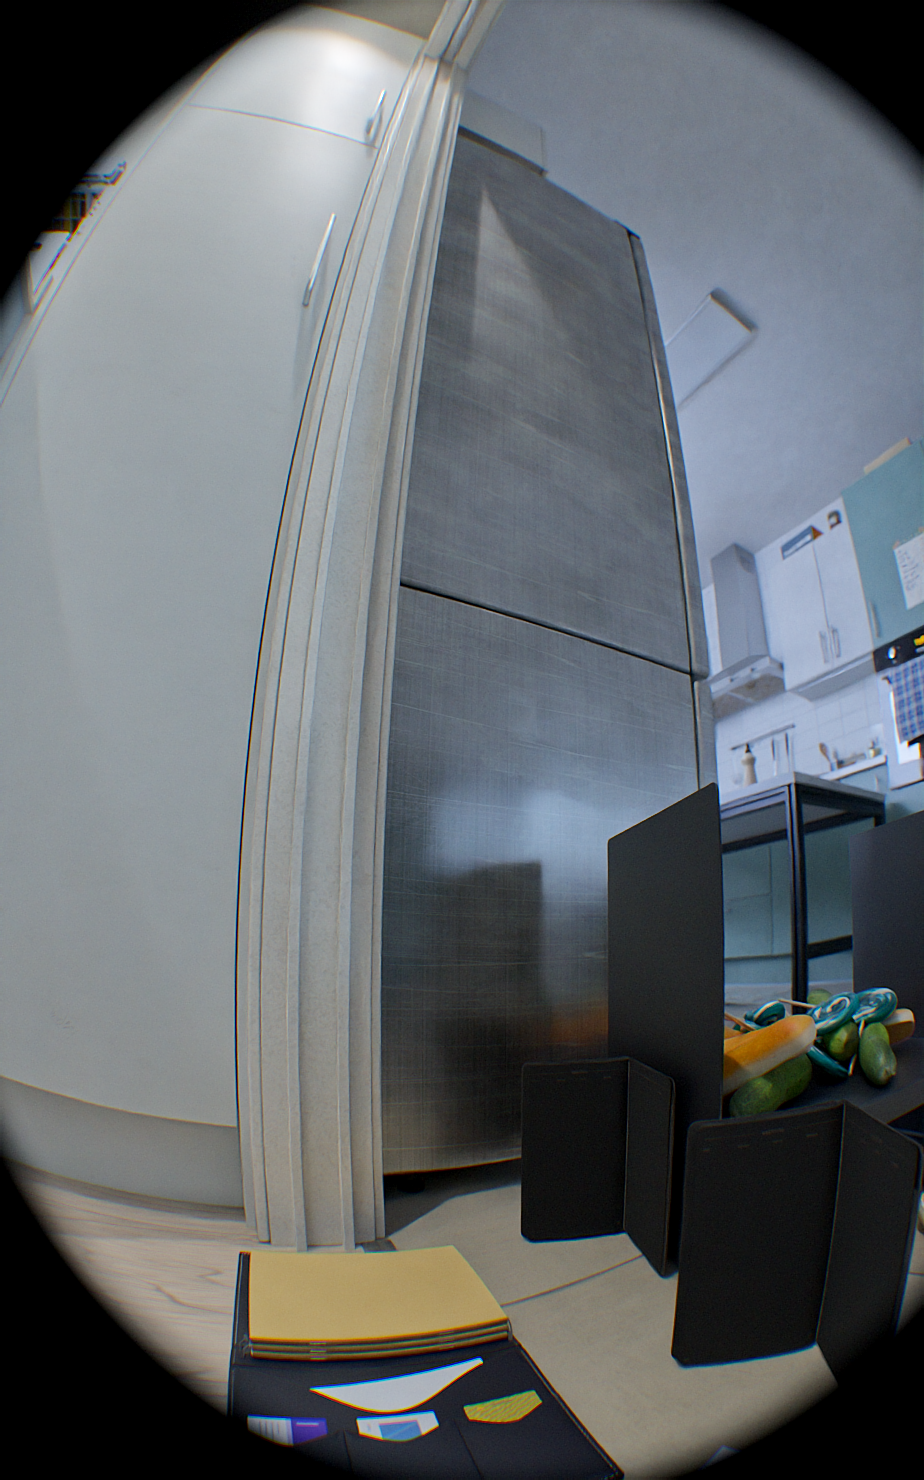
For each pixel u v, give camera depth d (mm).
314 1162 495
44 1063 397
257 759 598
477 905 750
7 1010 385
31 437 493
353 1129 525
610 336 1177
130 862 502
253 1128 478
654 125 1520
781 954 2844
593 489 1023
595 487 1027
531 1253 501
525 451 959
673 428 1209
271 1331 282
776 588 3465
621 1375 293
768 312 2223
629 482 1080
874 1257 225
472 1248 510
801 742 3526
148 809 523
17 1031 386
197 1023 503
